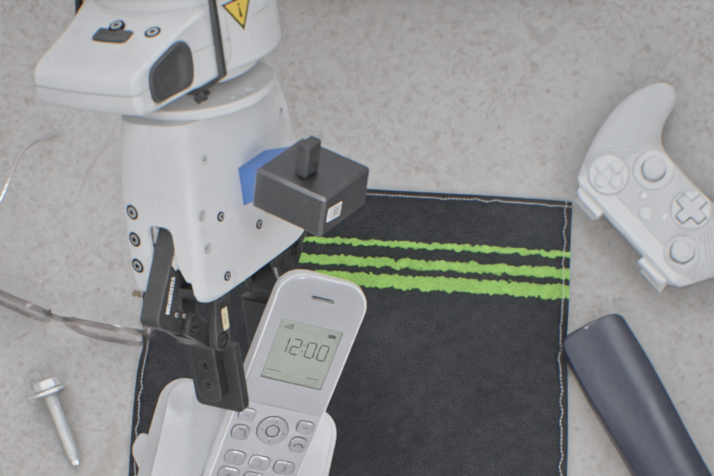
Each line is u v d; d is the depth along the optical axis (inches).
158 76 38.62
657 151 60.47
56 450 61.37
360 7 63.30
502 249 61.93
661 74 62.83
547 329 61.54
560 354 61.42
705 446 61.08
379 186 62.44
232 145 41.38
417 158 62.55
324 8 63.31
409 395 61.31
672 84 62.77
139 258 42.26
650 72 62.84
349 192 41.08
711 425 61.18
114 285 62.10
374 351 61.53
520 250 61.92
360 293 43.69
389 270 61.89
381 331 61.61
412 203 62.19
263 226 42.86
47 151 62.76
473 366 61.41
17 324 61.97
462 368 61.41
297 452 45.26
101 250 62.27
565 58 62.95
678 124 62.58
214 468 45.19
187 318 42.36
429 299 61.74
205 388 43.95
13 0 63.51
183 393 45.93
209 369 43.60
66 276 62.17
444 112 62.75
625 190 60.48
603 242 62.07
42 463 61.32
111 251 62.26
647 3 63.17
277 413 44.73
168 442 45.86
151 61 38.44
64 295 62.08
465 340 61.53
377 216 62.15
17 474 61.28
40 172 62.67
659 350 61.54
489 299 61.71
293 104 62.87
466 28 63.15
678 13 63.11
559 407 61.18
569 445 61.15
